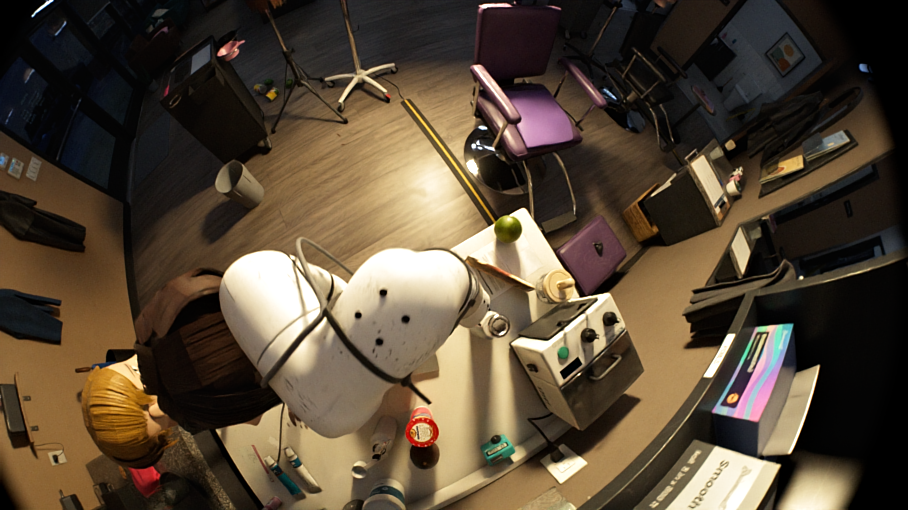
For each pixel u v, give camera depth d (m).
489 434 0.596
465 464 0.577
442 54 1.852
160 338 0.183
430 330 0.154
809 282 0.087
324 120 1.676
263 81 1.776
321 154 1.617
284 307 0.173
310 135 1.648
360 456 0.573
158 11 1.522
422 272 0.158
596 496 0.146
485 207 1.560
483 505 0.447
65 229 0.639
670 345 0.535
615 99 1.807
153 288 1.387
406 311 0.149
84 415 0.134
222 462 0.534
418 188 1.582
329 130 1.658
